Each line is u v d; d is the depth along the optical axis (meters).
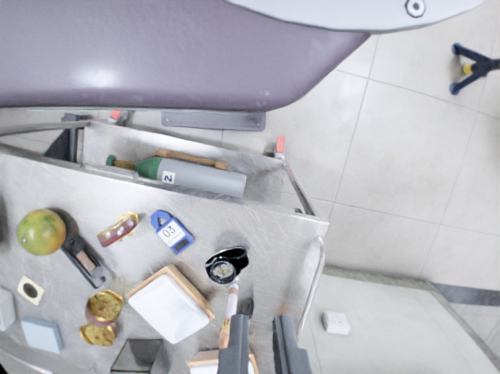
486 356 0.883
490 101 1.214
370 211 1.342
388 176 1.301
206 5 0.064
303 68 0.068
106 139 1.003
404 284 1.363
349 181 1.307
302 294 0.479
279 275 0.470
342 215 1.347
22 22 0.064
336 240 1.378
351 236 1.373
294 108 1.230
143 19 0.065
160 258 0.463
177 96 0.070
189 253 0.461
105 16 0.065
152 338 0.504
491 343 1.568
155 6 0.064
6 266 0.472
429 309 1.170
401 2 0.062
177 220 0.447
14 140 1.260
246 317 0.164
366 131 1.253
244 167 1.027
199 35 0.066
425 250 1.393
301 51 0.067
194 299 0.441
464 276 1.435
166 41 0.066
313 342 0.868
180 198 0.438
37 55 0.067
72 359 0.524
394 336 0.958
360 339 0.918
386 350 0.881
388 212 1.343
